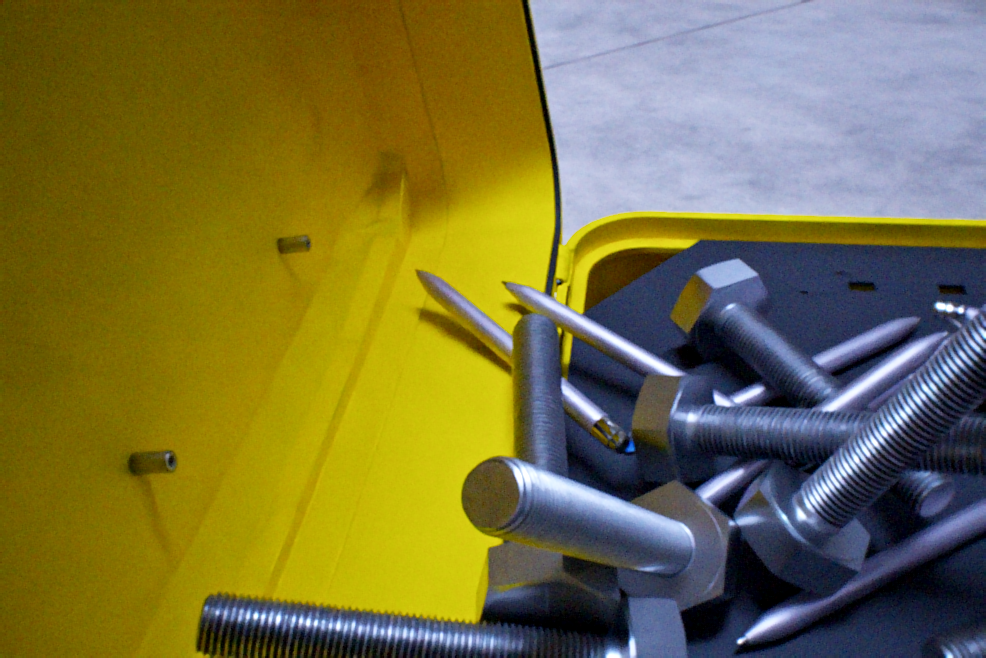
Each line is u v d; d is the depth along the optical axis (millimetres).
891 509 346
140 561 283
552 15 1169
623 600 276
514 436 329
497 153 482
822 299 450
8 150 244
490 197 489
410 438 367
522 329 366
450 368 398
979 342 260
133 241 294
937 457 290
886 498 350
